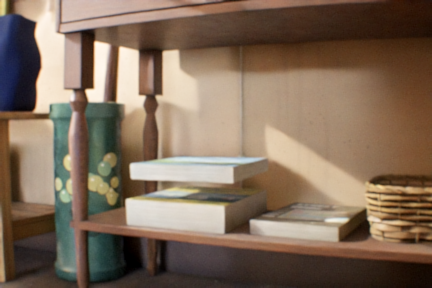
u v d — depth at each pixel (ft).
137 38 3.709
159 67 4.317
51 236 5.131
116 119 4.245
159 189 4.619
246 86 4.229
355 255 2.689
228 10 2.857
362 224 3.340
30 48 4.371
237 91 4.264
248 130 4.237
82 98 3.434
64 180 4.137
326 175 3.978
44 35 5.144
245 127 4.247
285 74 4.084
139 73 4.294
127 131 4.739
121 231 3.322
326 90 3.950
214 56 4.338
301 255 4.026
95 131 4.120
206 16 2.967
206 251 4.380
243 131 4.256
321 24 3.166
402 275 3.692
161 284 4.150
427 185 3.326
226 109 4.312
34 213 4.548
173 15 3.006
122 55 4.733
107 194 4.203
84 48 3.400
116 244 4.296
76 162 3.443
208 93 4.376
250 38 3.743
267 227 3.057
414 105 3.670
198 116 4.424
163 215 3.274
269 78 4.142
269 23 3.169
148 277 4.343
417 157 3.676
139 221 3.346
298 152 4.066
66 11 3.354
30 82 4.406
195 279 4.302
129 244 4.715
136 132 4.698
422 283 3.629
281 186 4.137
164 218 3.272
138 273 4.459
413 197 2.684
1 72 4.222
